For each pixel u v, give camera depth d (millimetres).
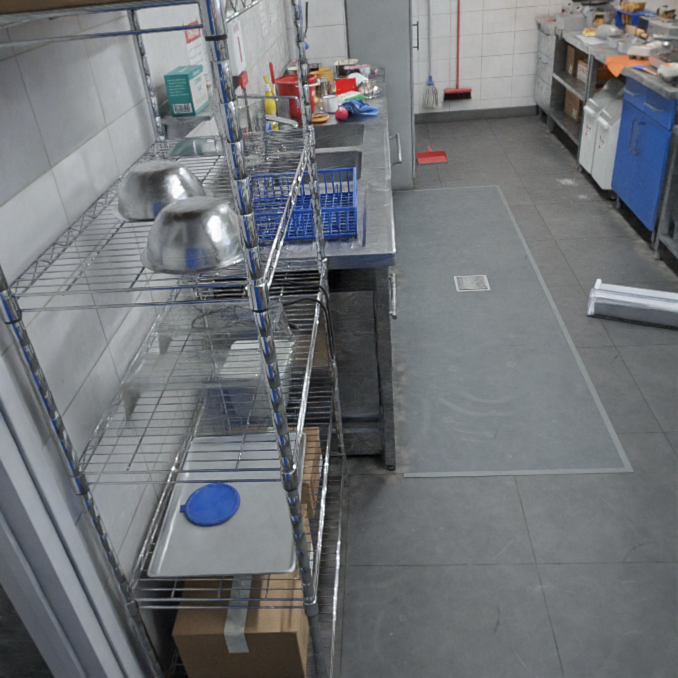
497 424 2581
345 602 1958
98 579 1340
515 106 6397
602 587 1925
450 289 3552
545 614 1867
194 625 1531
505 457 2420
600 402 2639
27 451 1081
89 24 1401
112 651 1389
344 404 2331
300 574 1307
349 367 2241
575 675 1710
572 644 1783
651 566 1971
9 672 1553
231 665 1577
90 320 1354
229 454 1765
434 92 6320
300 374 2269
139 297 1623
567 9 5643
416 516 2219
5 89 1079
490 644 1805
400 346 3116
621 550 2029
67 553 1215
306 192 2458
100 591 1321
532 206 4453
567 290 3437
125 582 1365
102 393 1396
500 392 2751
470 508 2228
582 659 1745
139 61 1608
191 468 1731
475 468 2385
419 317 3329
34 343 1138
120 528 1456
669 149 3408
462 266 3773
